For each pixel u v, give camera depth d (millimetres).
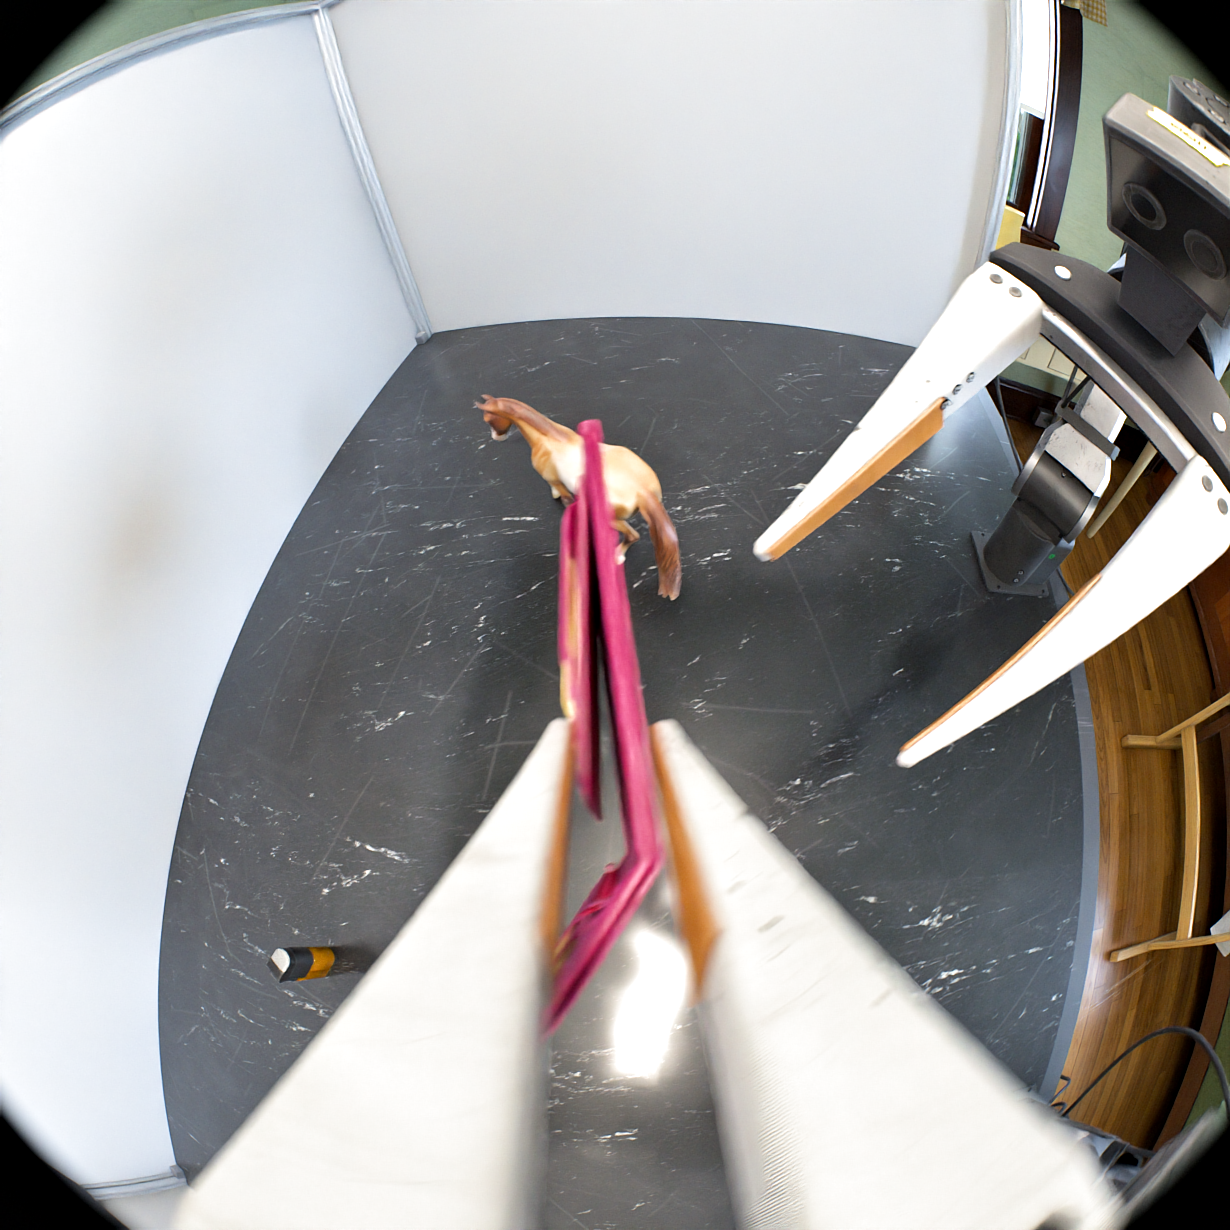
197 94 150
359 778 412
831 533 491
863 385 612
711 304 701
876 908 314
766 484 531
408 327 762
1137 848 762
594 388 648
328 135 390
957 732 95
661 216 576
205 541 444
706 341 688
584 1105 253
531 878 54
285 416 539
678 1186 198
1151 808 803
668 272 662
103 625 305
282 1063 255
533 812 70
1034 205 824
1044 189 735
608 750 408
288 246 435
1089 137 443
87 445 253
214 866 366
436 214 592
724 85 368
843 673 417
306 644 493
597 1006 302
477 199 569
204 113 182
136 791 335
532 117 441
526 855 59
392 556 539
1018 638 406
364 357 670
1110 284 69
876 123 357
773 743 395
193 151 209
